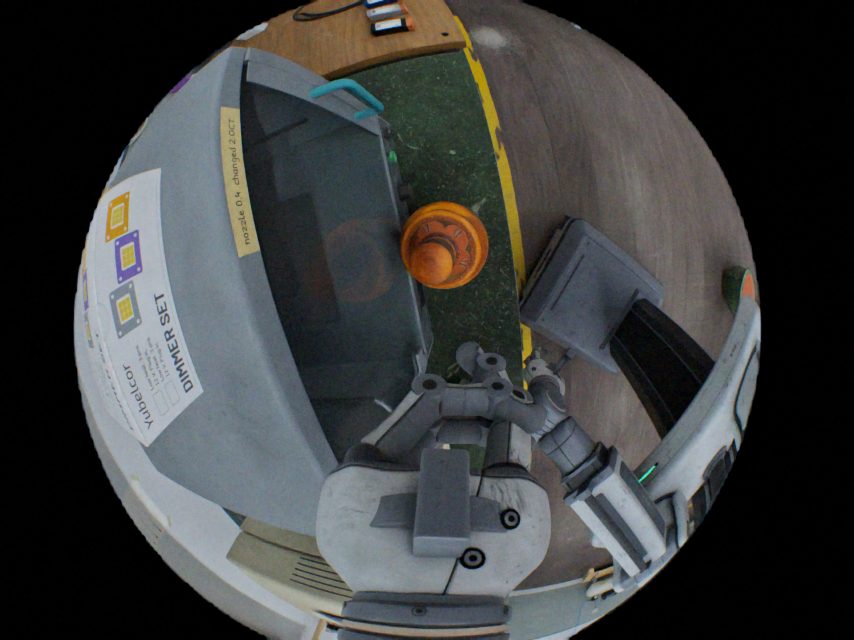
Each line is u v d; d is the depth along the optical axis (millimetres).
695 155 804
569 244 1032
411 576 69
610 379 1440
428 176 537
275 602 601
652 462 386
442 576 69
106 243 89
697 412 326
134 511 269
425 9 340
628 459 1626
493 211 542
